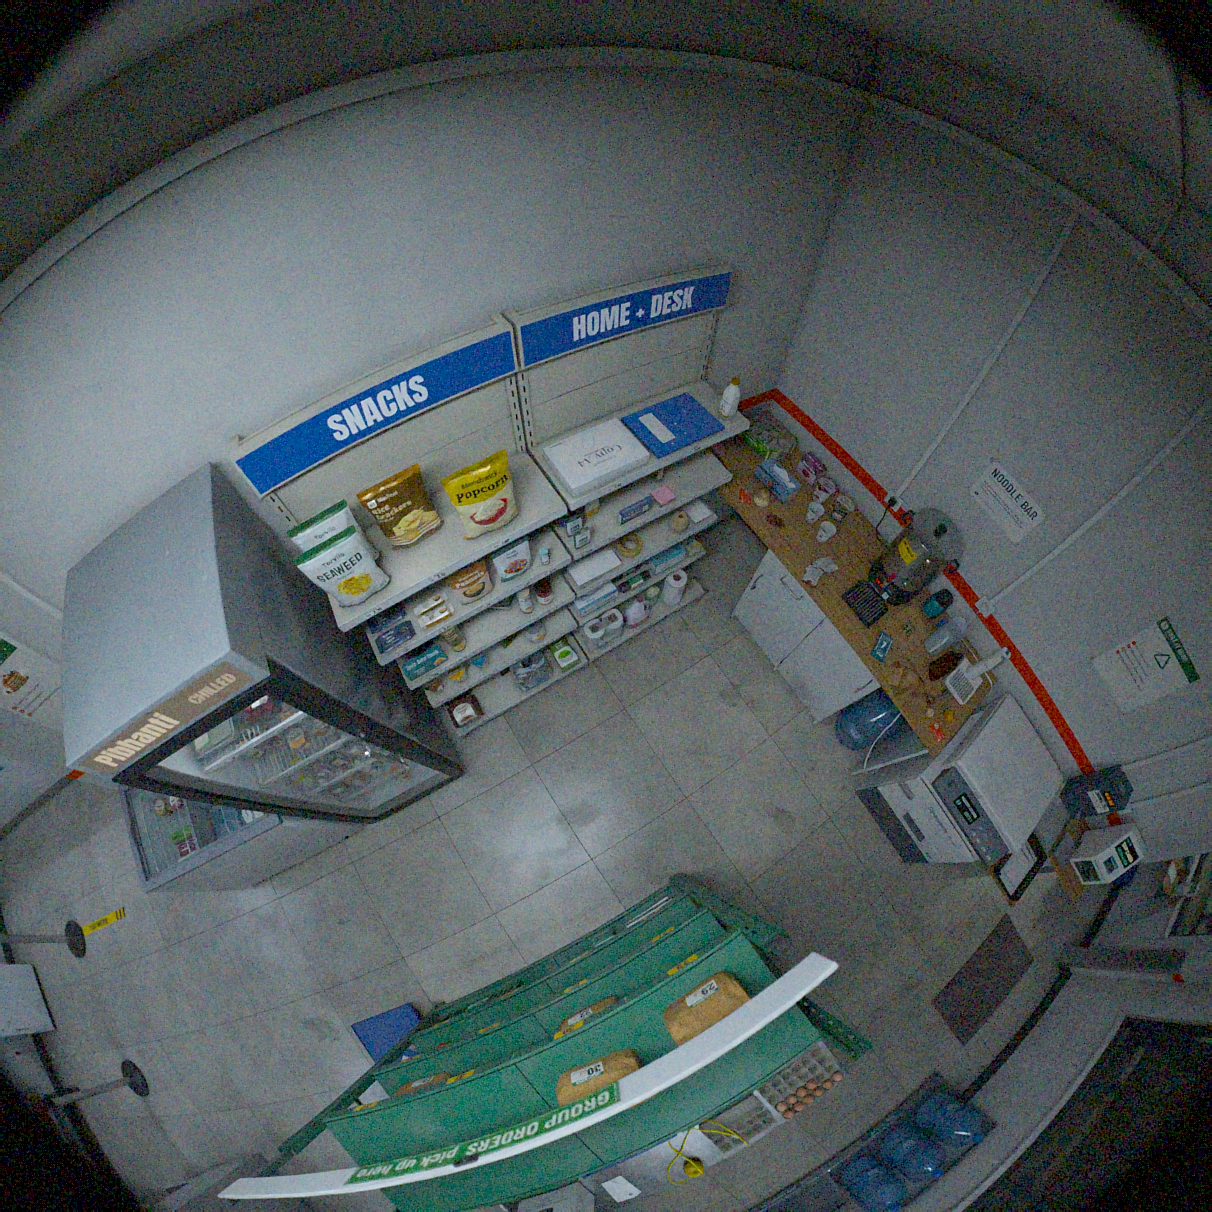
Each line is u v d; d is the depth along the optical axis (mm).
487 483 1295
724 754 2565
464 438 1458
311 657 1152
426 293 1035
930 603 1954
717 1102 792
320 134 561
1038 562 1447
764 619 2577
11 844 1607
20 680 820
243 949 1824
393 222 829
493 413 1445
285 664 961
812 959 668
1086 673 1383
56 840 1794
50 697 967
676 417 1746
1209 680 824
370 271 898
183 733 784
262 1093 1343
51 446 594
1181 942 986
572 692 2704
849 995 1899
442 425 1363
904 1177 1033
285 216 664
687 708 2682
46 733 1019
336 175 659
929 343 1465
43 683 914
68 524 746
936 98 789
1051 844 1757
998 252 1011
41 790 1823
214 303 705
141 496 888
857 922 2105
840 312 1744
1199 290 467
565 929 2108
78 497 733
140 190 384
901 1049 1683
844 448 2162
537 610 2077
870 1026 1788
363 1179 358
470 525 1418
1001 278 1060
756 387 2253
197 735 821
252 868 1761
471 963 1987
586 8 545
